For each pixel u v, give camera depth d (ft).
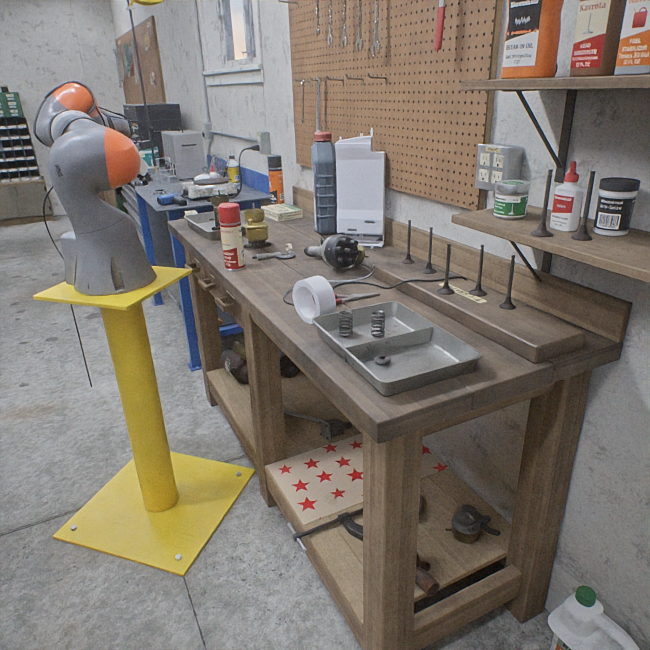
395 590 3.862
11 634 5.053
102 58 20.992
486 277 4.771
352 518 5.380
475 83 3.513
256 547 5.912
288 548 5.885
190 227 7.219
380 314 4.185
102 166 4.711
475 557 4.893
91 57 20.818
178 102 13.975
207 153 12.490
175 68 13.495
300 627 5.024
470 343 3.786
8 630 5.092
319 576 5.537
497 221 3.775
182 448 7.583
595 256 2.986
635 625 4.182
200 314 7.872
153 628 5.063
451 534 5.149
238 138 10.261
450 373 3.314
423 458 6.185
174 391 9.020
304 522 5.340
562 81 2.934
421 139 5.150
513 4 3.278
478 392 3.226
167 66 14.222
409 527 3.668
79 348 10.655
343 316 3.863
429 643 4.506
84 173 4.672
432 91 4.861
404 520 3.615
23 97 20.304
